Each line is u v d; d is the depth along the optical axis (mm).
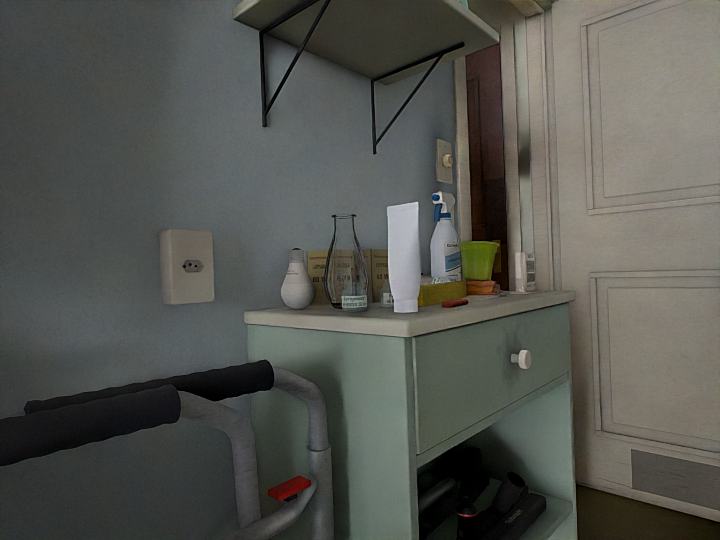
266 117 879
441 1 795
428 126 1290
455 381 671
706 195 1674
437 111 1327
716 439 1667
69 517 620
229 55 822
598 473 1940
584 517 1751
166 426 721
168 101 737
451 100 1386
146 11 715
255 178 857
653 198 1784
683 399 1730
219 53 808
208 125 788
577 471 1997
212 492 775
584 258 1956
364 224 1079
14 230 584
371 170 1103
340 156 1026
